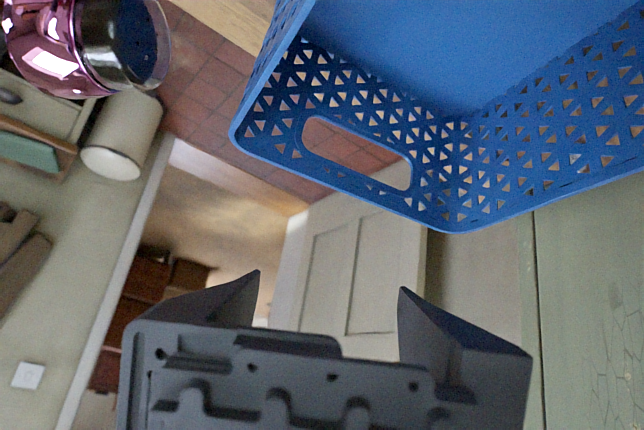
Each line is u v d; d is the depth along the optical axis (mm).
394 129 348
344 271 2093
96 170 1830
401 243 1829
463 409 106
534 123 308
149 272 3823
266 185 2525
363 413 101
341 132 1952
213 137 2165
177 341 119
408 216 330
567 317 403
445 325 144
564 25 284
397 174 2032
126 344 120
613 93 259
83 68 180
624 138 245
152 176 2078
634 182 401
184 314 127
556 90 298
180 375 108
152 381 120
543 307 425
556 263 431
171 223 3374
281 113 305
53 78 183
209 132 2130
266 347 110
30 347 1639
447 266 1847
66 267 1778
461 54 319
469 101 362
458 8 286
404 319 184
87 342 1746
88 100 1636
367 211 2121
